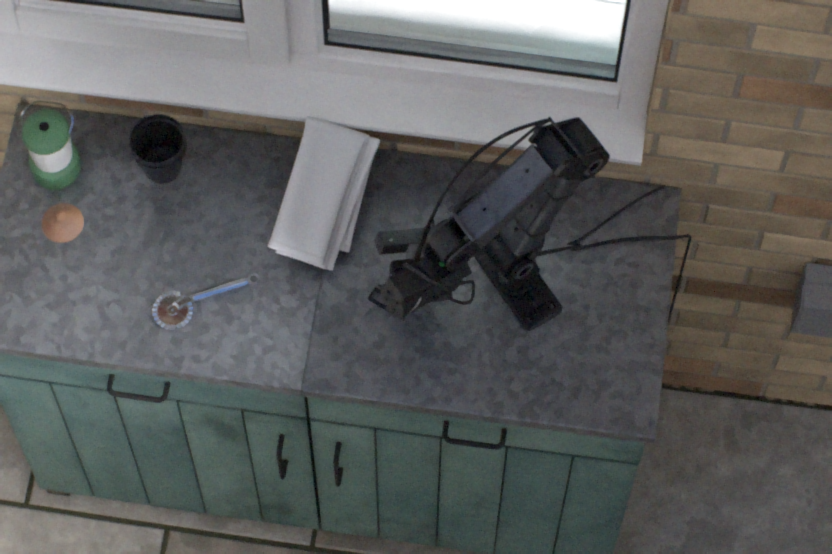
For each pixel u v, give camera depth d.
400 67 3.637
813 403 4.551
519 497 3.985
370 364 3.623
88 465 4.183
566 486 4.045
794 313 3.990
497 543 4.244
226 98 3.680
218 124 3.806
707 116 3.542
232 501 4.248
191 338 3.641
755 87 3.430
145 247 3.712
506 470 3.866
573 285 3.685
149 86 3.689
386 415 3.708
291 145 3.796
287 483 4.102
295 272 3.693
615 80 3.611
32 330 3.646
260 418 3.810
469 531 4.202
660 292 3.680
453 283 3.444
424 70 3.635
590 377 3.614
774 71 3.379
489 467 3.865
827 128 3.512
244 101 3.678
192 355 3.628
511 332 3.648
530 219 3.483
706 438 4.510
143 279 3.686
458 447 3.797
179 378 3.636
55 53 3.709
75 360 3.633
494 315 3.661
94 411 3.904
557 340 3.642
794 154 3.607
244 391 3.704
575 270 3.697
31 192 3.756
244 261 3.701
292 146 3.795
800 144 3.573
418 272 3.400
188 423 3.887
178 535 4.416
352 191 3.671
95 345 3.635
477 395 3.600
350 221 3.686
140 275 3.690
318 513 4.269
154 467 4.134
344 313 3.661
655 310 3.666
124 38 3.646
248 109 3.674
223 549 4.404
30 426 4.030
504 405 3.593
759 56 3.346
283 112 3.671
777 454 4.496
